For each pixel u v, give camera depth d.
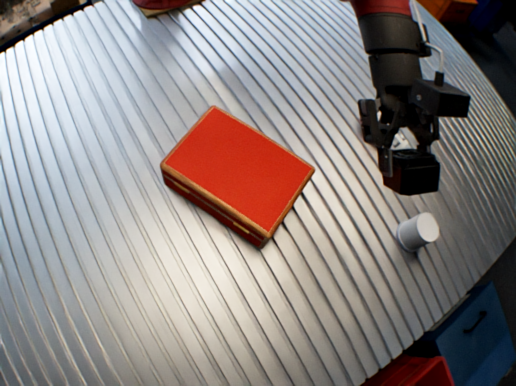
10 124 0.710
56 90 0.734
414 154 0.402
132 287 0.663
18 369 0.601
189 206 0.701
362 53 0.814
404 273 0.687
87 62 0.756
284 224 0.696
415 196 0.727
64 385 0.604
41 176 0.686
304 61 0.787
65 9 1.490
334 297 0.669
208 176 0.602
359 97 0.774
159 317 0.643
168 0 0.779
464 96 0.279
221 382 0.626
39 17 1.491
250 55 0.783
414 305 0.676
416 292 0.681
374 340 0.655
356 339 0.654
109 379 0.614
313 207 0.703
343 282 0.676
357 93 0.776
